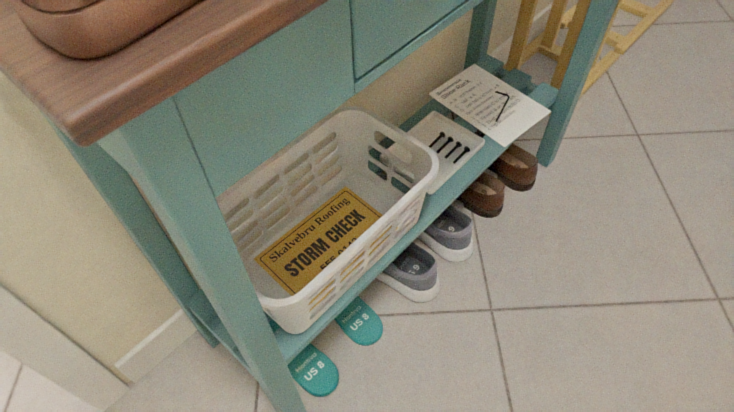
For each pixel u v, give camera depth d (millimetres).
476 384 934
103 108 257
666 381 930
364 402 920
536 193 1191
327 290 747
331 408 915
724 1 1629
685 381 929
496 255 1095
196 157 345
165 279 764
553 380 935
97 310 788
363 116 870
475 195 1119
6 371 969
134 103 269
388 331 999
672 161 1239
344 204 930
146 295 856
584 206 1166
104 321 814
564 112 1097
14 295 650
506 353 967
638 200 1172
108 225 714
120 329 853
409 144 828
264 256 868
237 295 482
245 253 858
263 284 838
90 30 258
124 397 935
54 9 246
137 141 302
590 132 1303
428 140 1022
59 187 625
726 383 925
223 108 345
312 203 931
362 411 911
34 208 615
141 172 326
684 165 1231
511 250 1101
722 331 983
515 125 1044
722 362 948
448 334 992
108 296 790
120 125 270
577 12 1141
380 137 1168
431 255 994
